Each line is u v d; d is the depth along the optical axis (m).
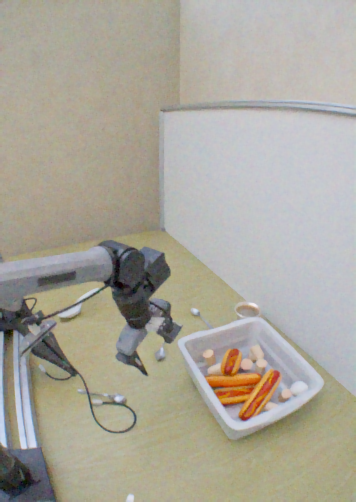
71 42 1.199
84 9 1.118
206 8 1.085
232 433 0.525
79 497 0.392
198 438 0.554
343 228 0.609
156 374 0.737
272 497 0.394
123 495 0.412
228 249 1.104
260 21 0.816
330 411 0.579
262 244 0.913
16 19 0.979
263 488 0.419
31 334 0.636
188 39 1.333
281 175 0.770
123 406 0.634
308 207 0.703
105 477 0.449
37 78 1.223
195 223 1.313
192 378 0.706
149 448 0.528
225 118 0.944
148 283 0.531
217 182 1.084
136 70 1.425
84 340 0.847
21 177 1.427
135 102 1.512
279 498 0.388
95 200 1.667
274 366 0.734
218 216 1.125
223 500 0.403
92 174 1.596
